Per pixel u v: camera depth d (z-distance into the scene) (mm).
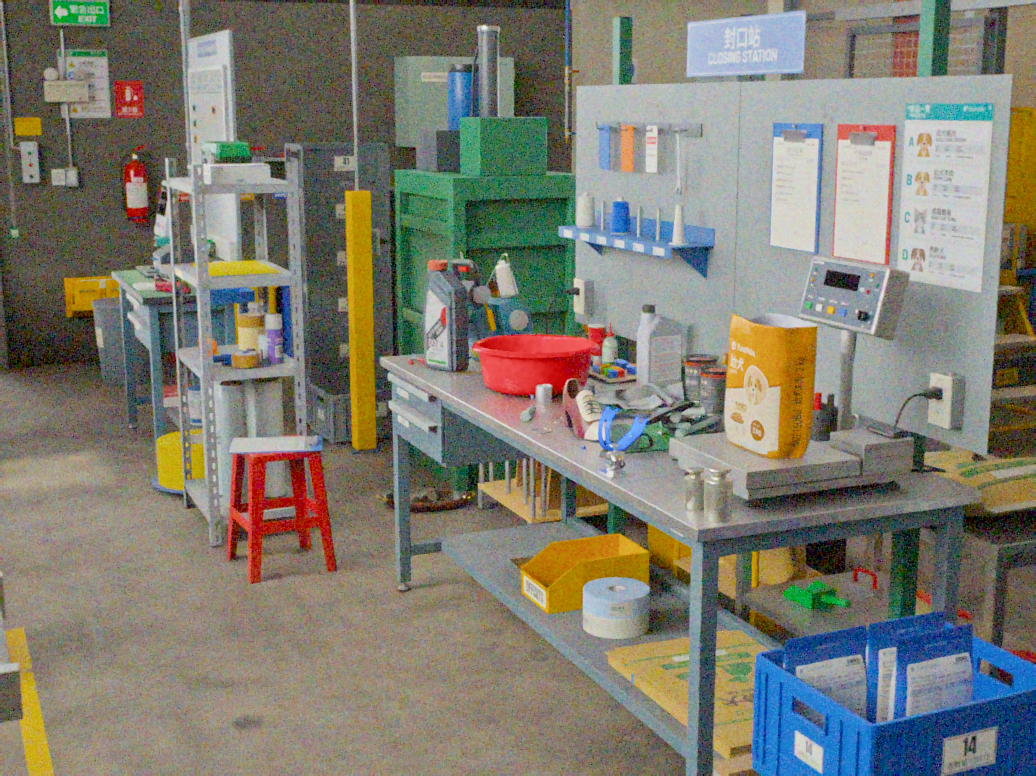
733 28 4007
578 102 4982
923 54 3269
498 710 4032
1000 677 3698
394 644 4525
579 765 3696
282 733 3888
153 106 9322
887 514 3097
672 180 4404
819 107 3656
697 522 2954
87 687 4197
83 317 9401
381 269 7544
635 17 10572
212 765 3701
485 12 10102
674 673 3757
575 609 4339
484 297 4711
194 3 9300
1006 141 3037
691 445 3245
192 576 5180
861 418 4348
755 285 4011
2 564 5320
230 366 5514
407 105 9714
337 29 9706
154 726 3934
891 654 2899
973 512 3400
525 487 5687
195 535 5672
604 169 4763
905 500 3114
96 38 9102
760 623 4588
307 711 4028
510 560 4698
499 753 3765
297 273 5451
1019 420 7680
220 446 5751
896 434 3185
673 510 3042
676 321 4322
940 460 3838
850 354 3325
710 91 4150
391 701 4094
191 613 4804
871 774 2532
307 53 9656
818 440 3572
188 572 5224
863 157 3489
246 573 5212
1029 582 5093
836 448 3234
